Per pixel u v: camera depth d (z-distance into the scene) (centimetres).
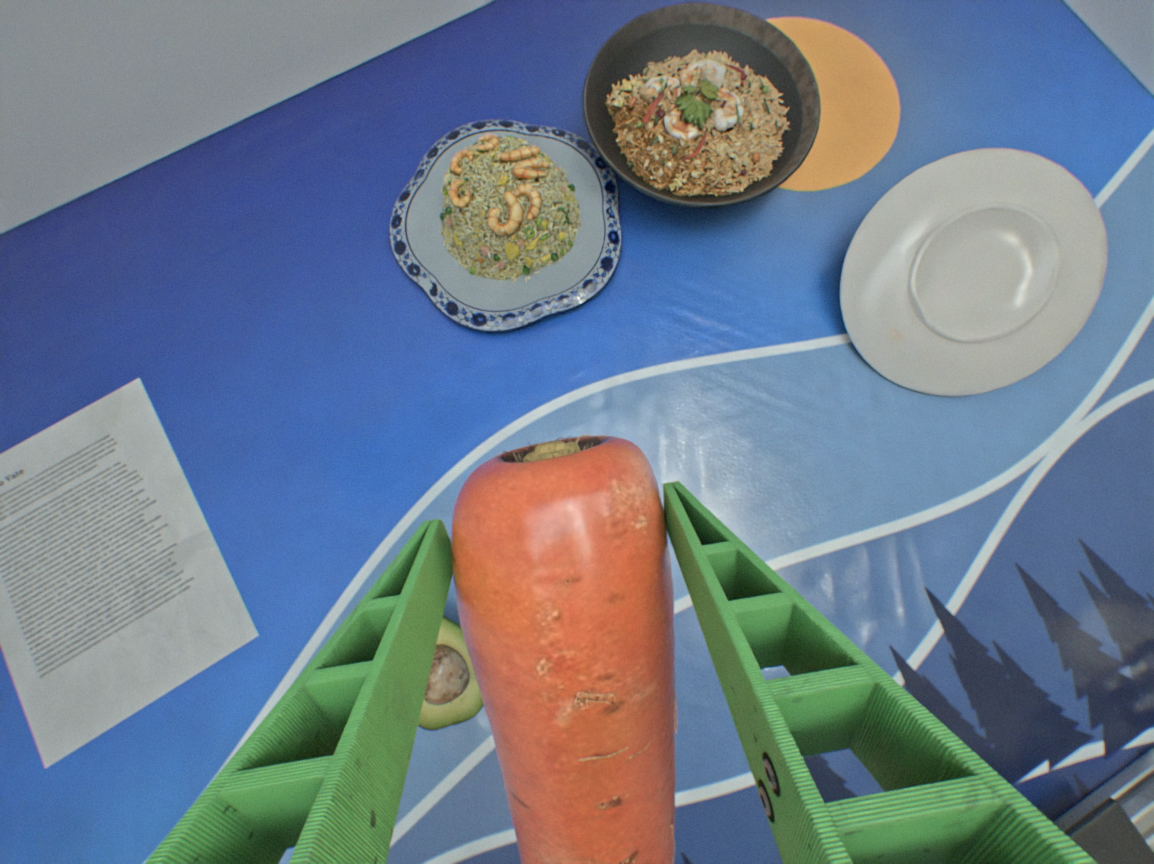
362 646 7.6
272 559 39.6
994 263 37.5
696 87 41.7
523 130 45.2
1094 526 39.9
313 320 43.5
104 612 38.8
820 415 41.7
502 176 38.6
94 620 38.7
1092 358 42.7
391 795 6.3
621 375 42.5
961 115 47.4
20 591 39.1
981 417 41.7
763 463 41.0
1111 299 43.7
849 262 40.5
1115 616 38.5
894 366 41.2
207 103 44.6
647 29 43.2
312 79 47.6
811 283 44.1
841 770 36.5
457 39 49.3
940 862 5.1
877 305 39.9
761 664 7.4
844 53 48.9
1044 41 49.1
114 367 42.7
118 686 37.7
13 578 39.3
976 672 37.8
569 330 43.3
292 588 39.1
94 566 39.5
